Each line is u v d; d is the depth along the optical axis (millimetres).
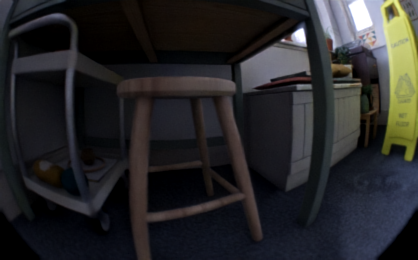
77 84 429
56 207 188
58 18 173
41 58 195
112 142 648
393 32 367
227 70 950
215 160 846
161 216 198
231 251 214
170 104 847
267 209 382
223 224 336
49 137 392
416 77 203
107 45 505
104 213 248
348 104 610
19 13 131
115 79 477
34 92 327
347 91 608
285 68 1063
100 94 754
